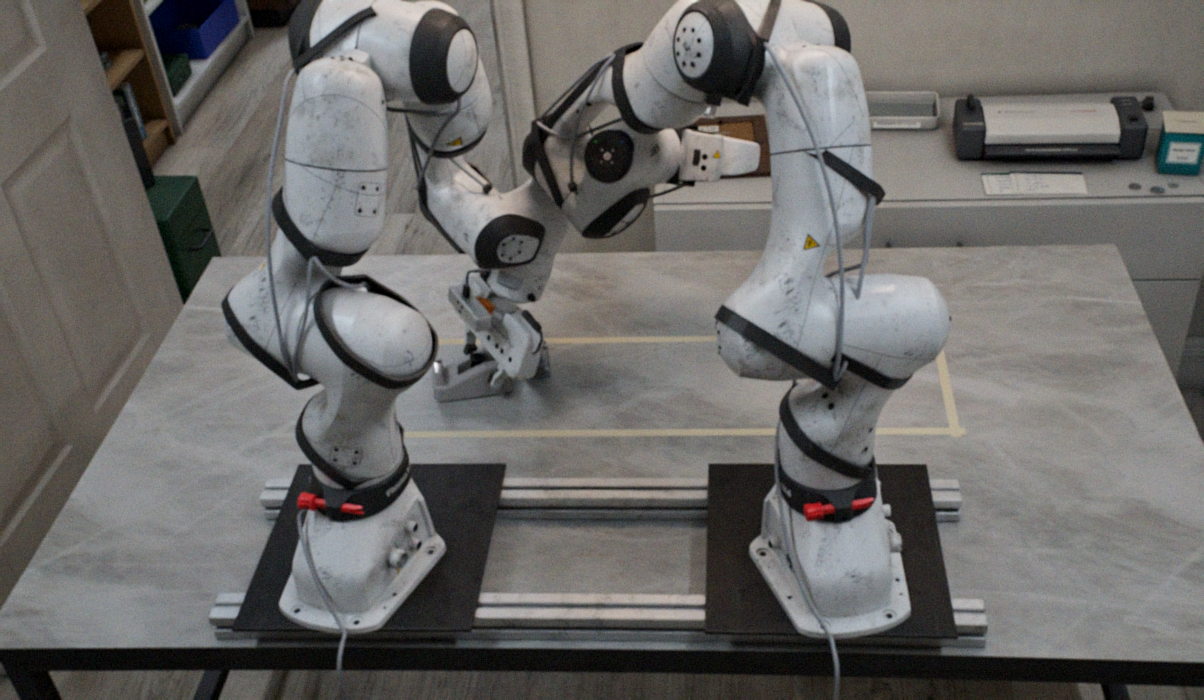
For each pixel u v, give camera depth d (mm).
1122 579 1618
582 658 1587
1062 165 2412
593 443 1876
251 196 4046
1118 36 2577
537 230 1805
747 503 1693
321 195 1383
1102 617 1573
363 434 1504
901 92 2624
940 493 1697
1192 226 2320
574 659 1589
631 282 2203
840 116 1357
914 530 1638
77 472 2770
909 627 1515
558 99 1708
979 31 2590
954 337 2028
